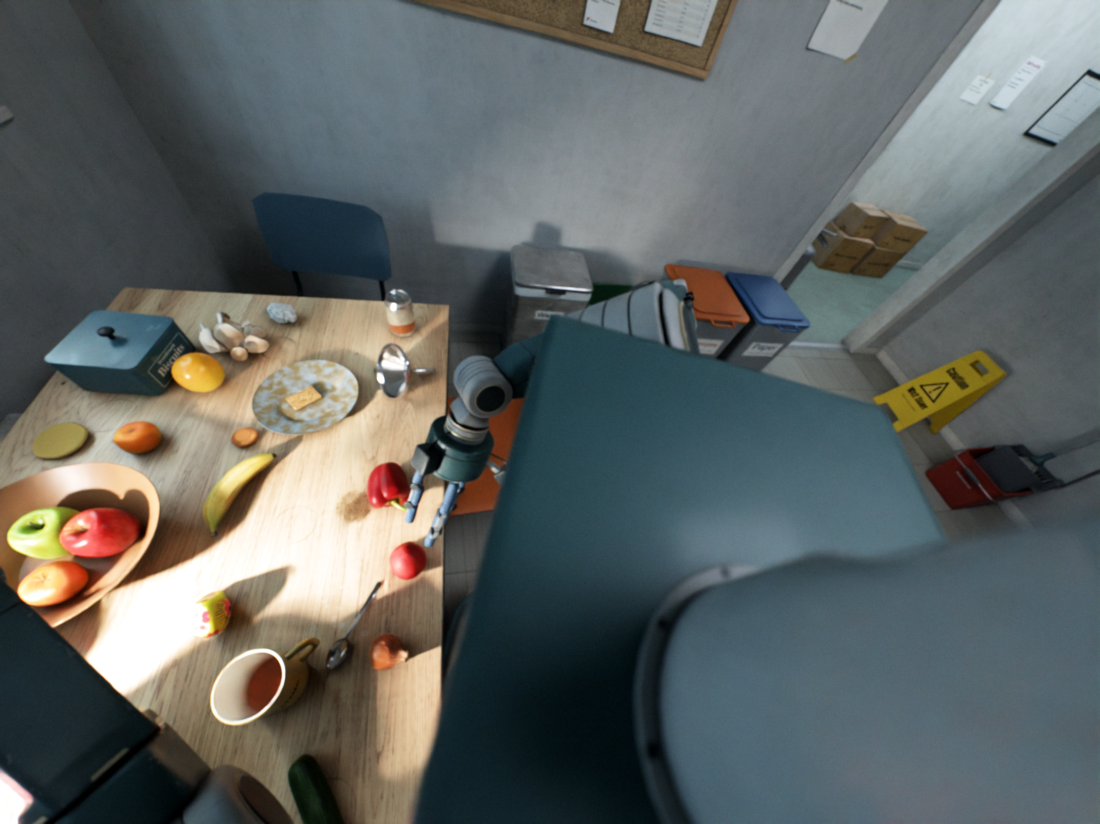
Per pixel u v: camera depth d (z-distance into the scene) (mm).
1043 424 2013
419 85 1159
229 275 1572
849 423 177
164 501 640
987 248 2127
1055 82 2762
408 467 777
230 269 1551
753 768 60
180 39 988
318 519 681
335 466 744
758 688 62
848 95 1360
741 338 1762
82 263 948
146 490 592
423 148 1306
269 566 621
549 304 1553
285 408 787
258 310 928
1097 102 2927
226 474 660
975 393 2163
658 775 85
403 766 516
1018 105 2870
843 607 54
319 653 569
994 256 2192
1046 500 2002
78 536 529
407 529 705
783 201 1691
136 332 720
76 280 933
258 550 630
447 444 514
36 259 841
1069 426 1919
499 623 98
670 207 1637
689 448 146
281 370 821
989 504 2158
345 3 987
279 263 1253
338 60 1079
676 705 84
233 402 774
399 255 1629
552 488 124
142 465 665
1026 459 1956
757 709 61
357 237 1228
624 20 1096
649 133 1377
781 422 167
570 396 148
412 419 845
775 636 64
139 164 1118
